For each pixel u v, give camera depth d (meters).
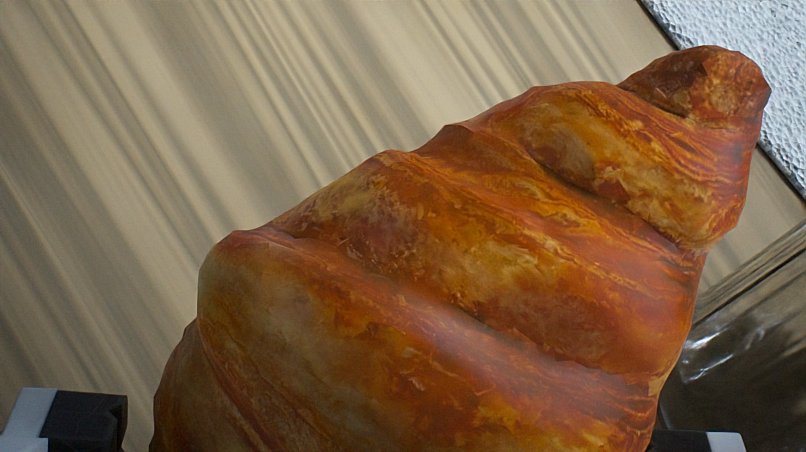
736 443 0.276
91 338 0.490
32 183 0.503
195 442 0.263
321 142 0.541
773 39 0.617
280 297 0.256
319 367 0.251
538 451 0.250
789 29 0.621
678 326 0.263
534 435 0.250
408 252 0.258
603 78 0.588
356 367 0.250
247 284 0.260
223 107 0.534
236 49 0.544
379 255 0.259
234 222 0.520
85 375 0.485
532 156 0.263
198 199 0.519
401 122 0.554
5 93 0.511
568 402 0.254
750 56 0.610
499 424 0.248
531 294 0.254
